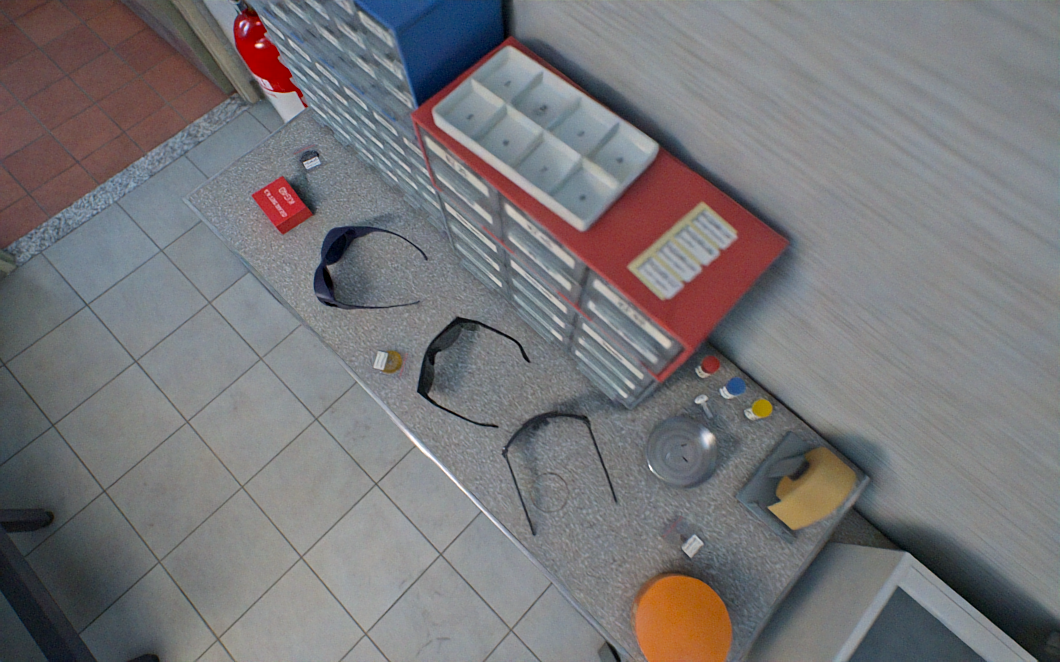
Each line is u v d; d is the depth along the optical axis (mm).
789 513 723
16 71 2195
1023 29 317
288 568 1594
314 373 1790
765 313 716
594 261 548
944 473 685
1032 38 317
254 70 1122
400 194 980
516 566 1599
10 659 1520
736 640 746
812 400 790
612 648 1506
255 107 2149
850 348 639
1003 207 396
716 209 569
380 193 981
